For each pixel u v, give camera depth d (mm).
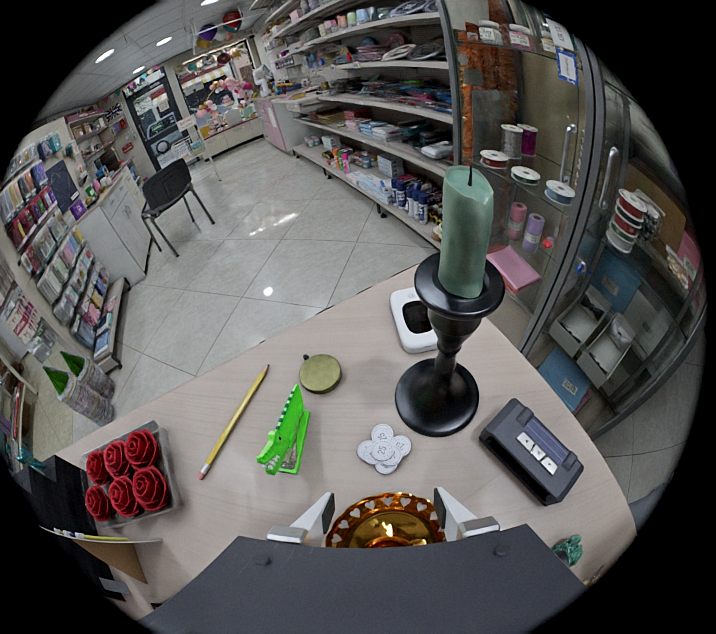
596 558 116
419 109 1207
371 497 242
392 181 1726
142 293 2179
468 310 154
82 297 1576
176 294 2035
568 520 175
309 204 2447
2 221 577
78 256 1659
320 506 138
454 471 251
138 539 229
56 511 160
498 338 334
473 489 234
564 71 253
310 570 70
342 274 1791
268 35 2784
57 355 1993
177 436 327
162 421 344
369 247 1909
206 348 1627
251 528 244
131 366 1660
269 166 3380
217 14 1709
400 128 1618
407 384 314
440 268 162
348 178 2244
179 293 2033
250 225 2428
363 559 76
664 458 544
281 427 270
